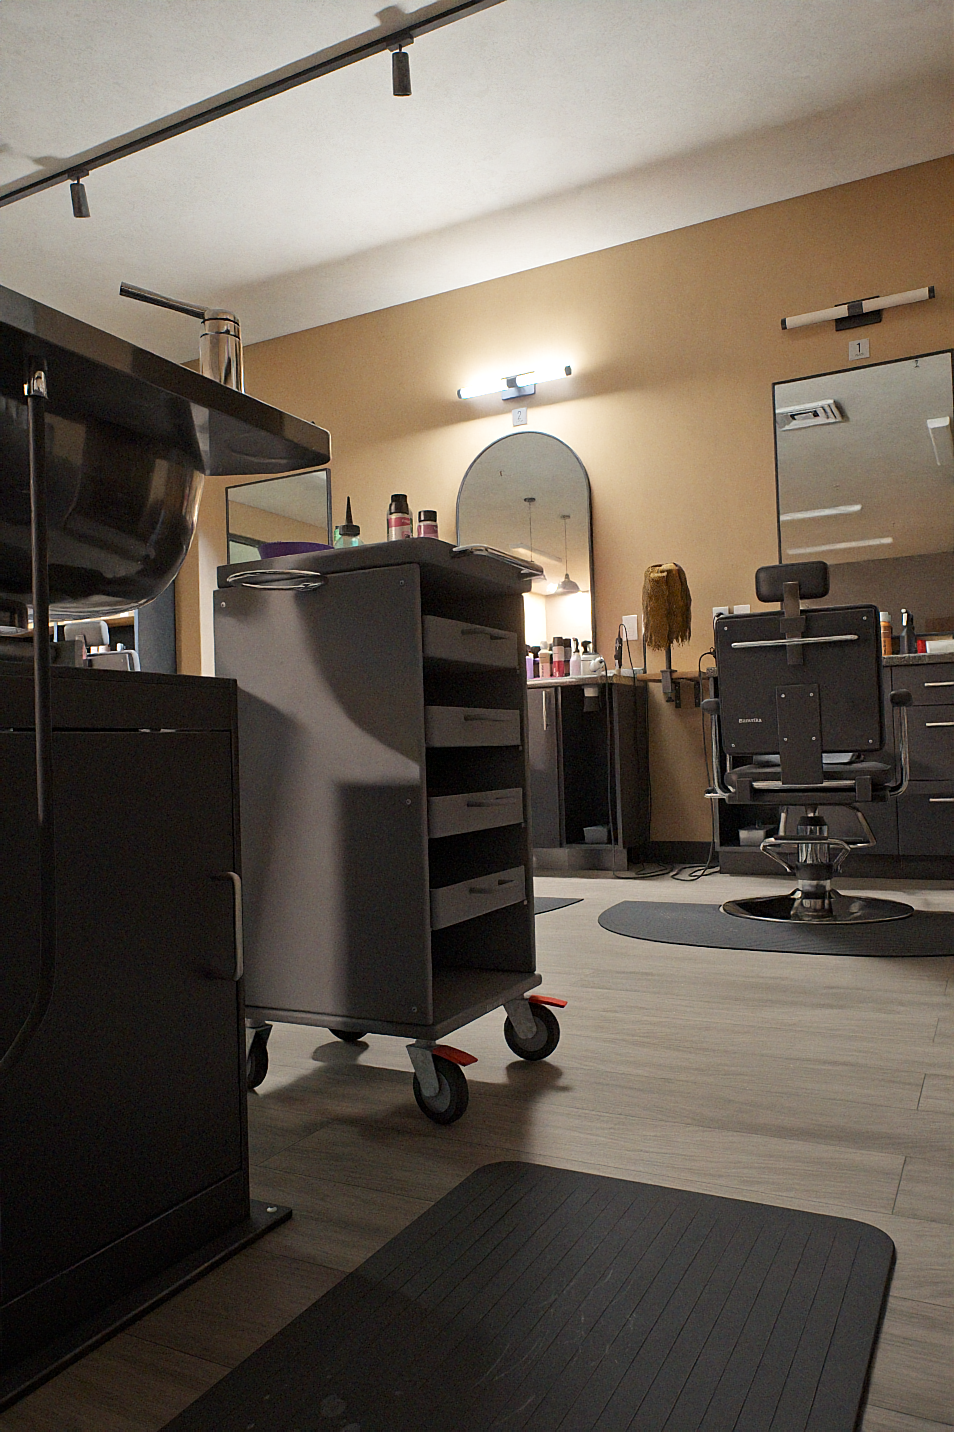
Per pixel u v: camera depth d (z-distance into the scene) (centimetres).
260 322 550.3
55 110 366.3
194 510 123.9
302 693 156.6
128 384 96.5
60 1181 94.3
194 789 111.8
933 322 414.1
